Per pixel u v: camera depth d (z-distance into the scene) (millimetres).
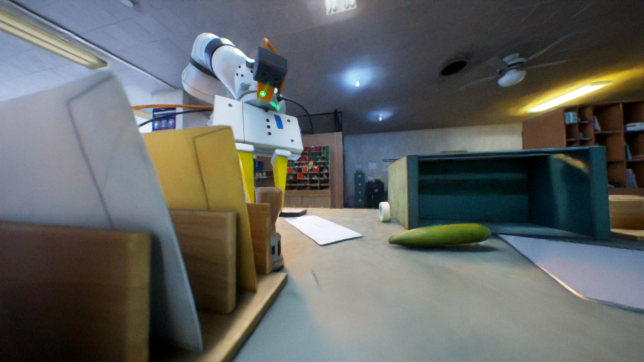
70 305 75
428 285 168
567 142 2279
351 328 119
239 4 1810
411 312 133
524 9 1890
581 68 2884
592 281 166
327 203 3940
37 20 1963
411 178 358
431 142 6010
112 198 77
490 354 100
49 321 78
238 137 228
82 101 67
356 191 5881
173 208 144
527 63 2749
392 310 135
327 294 156
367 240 303
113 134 68
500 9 1888
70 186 81
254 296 140
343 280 178
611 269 187
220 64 319
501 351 102
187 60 2613
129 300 68
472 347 104
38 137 78
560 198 338
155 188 73
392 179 502
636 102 2078
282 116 297
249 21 1999
